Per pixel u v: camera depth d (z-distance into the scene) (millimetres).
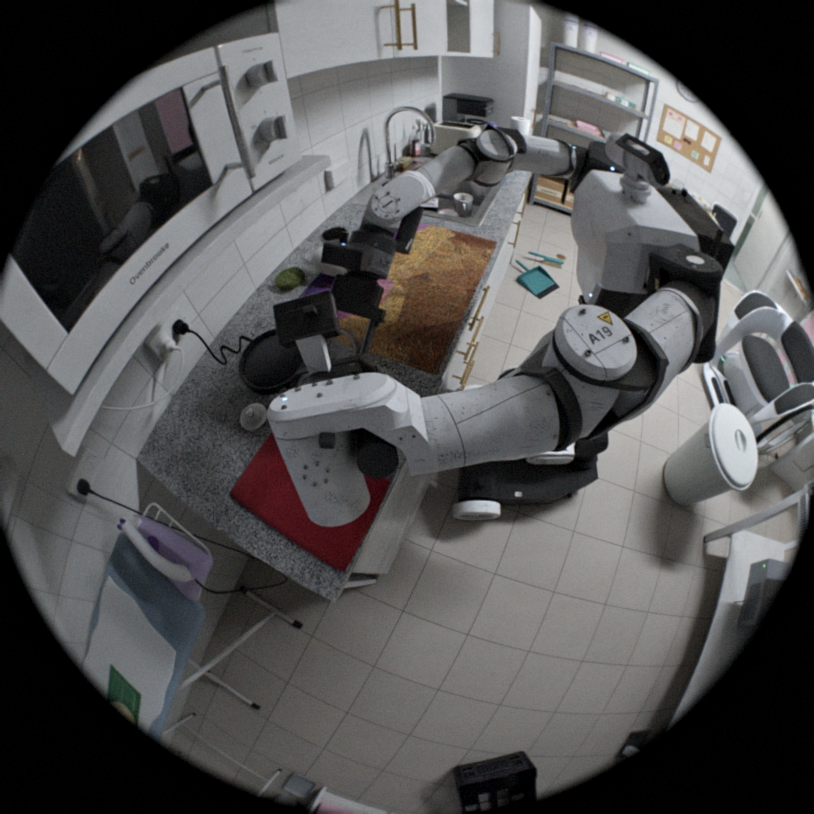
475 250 961
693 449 1183
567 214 2659
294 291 905
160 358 655
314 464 268
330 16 269
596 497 1445
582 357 243
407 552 1388
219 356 808
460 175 542
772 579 670
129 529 487
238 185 332
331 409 251
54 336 178
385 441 273
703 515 1301
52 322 171
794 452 1045
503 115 1375
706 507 1320
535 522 1416
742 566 899
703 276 279
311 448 263
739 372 1500
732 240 1819
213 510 613
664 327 271
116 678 367
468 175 556
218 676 1048
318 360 366
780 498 1187
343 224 1066
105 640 426
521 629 1179
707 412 1610
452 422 266
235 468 658
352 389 270
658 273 355
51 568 366
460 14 602
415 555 1380
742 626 694
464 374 1202
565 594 1236
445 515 1461
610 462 1524
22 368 294
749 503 1254
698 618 999
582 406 258
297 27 247
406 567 1355
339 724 965
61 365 196
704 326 286
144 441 691
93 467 511
